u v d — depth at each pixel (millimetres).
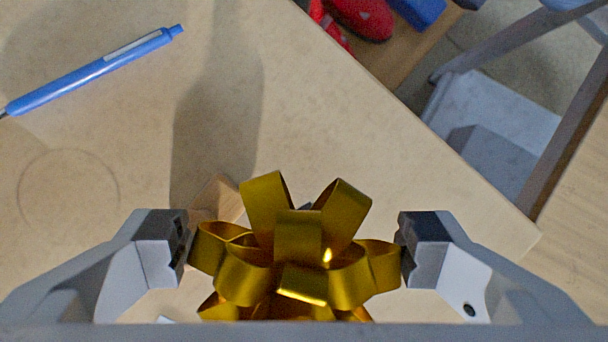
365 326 55
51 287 70
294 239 85
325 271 88
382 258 96
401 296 239
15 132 221
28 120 221
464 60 774
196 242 96
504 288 76
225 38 223
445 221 95
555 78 998
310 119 229
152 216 95
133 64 221
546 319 65
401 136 232
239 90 225
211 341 52
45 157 223
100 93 222
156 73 222
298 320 88
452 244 86
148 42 212
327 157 231
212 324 55
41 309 65
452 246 86
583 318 66
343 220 93
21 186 223
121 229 89
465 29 978
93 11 218
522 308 67
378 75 857
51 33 218
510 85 993
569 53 995
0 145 221
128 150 225
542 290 72
